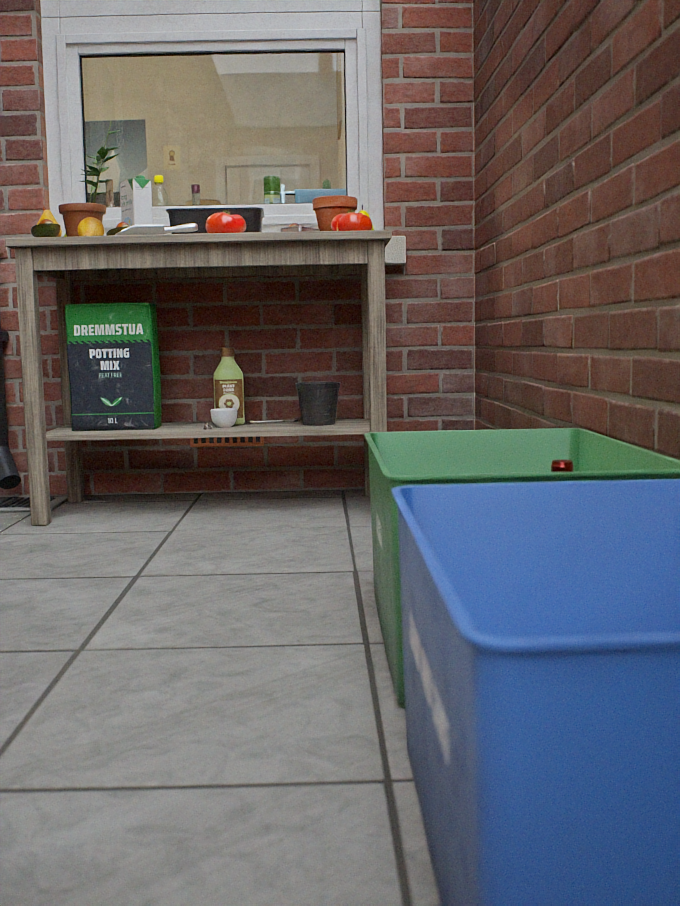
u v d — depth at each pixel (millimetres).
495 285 2514
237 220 2380
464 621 537
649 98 1322
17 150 2762
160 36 2767
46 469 2429
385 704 1193
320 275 2834
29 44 2724
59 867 827
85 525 2426
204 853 848
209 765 1028
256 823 901
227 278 2830
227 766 1025
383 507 1274
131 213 2579
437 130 2787
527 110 2085
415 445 1653
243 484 2913
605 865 525
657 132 1293
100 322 2504
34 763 1036
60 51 2765
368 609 1618
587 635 1057
